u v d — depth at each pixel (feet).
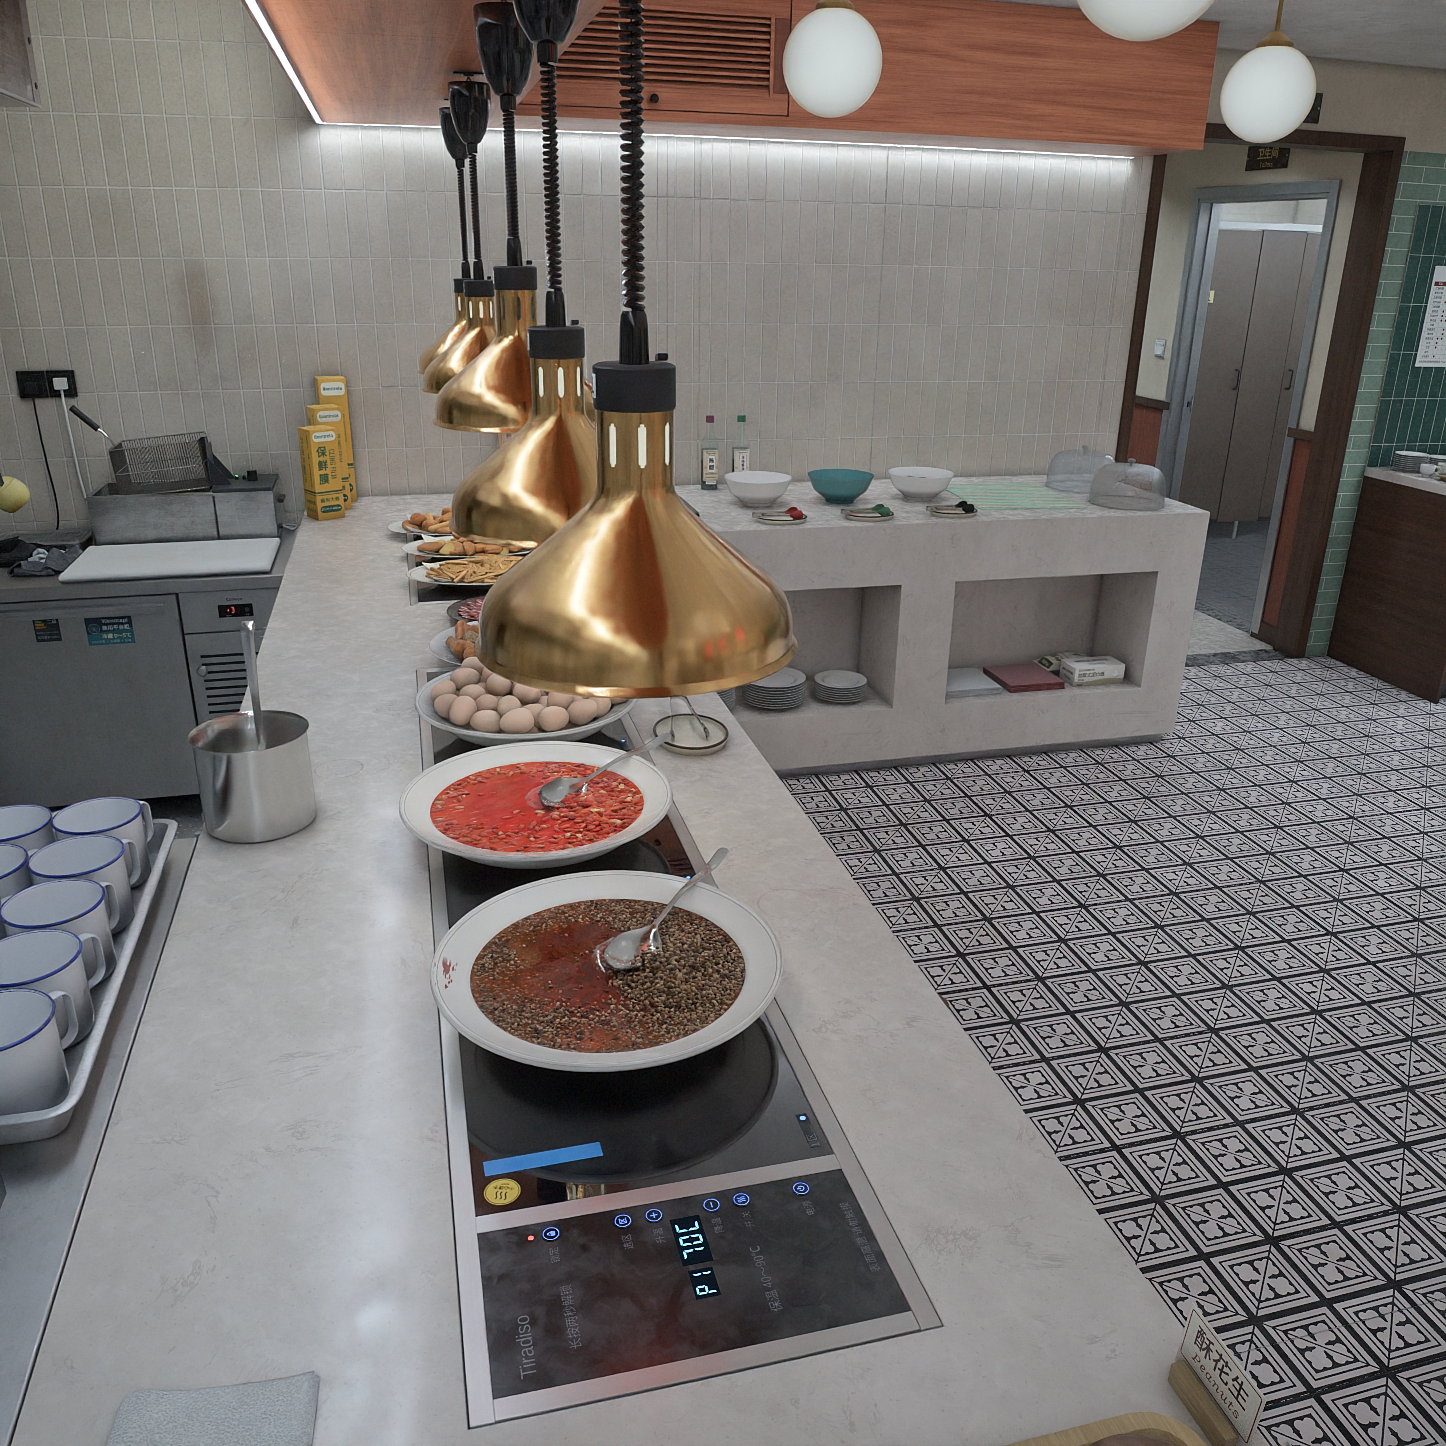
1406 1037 9.268
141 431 12.963
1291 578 18.150
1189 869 11.820
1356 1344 6.586
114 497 12.211
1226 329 24.205
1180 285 20.302
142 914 4.835
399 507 13.250
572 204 13.255
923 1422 2.932
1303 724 15.605
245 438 13.268
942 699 13.809
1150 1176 7.825
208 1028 4.376
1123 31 5.738
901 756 13.950
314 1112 3.962
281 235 12.620
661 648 3.213
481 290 9.189
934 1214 3.586
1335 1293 6.922
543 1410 2.943
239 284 12.687
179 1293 3.252
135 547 12.168
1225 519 25.867
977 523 13.097
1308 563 17.770
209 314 12.718
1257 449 25.429
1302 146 15.445
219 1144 3.807
